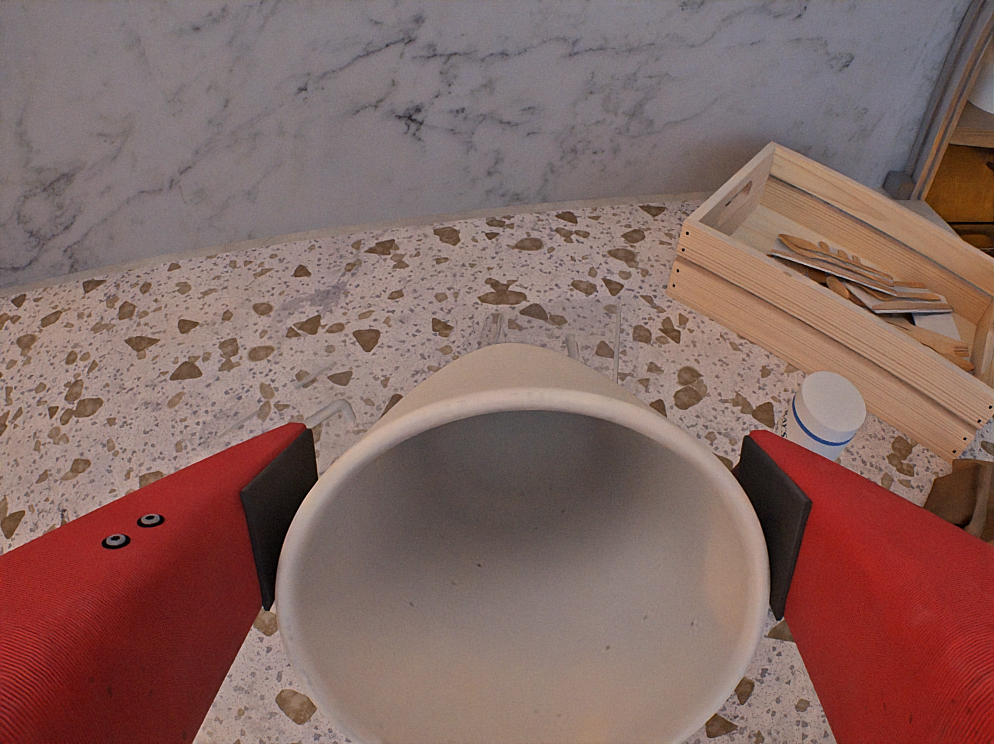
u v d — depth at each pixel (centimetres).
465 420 18.9
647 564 13.9
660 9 65.6
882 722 5.4
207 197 72.1
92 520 7.1
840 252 75.4
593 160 80.0
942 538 6.5
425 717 11.3
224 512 8.3
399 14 61.3
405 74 66.6
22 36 51.2
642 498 15.1
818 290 57.0
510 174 79.3
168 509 7.7
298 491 10.8
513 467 19.2
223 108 64.4
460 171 77.5
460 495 19.1
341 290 71.2
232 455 9.8
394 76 66.5
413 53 65.0
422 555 15.8
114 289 71.6
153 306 69.4
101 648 5.2
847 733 6.1
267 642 44.2
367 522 13.5
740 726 39.7
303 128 68.7
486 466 19.2
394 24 62.0
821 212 77.5
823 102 78.3
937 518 7.0
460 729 11.3
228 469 9.2
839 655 6.7
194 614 7.1
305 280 72.4
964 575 5.6
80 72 56.0
